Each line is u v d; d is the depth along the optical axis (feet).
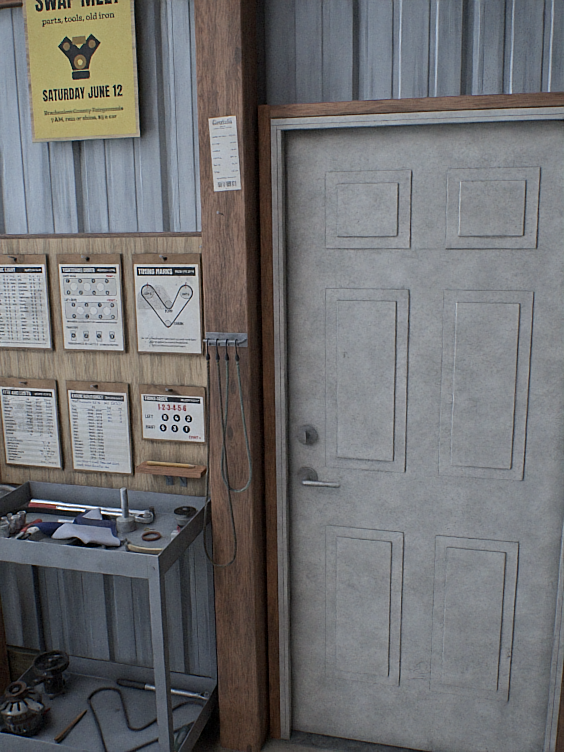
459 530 7.519
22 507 8.272
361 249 7.181
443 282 7.047
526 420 7.110
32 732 7.924
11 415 8.553
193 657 8.938
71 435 8.399
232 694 8.134
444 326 7.121
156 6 7.372
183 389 7.920
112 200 7.911
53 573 9.137
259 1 7.142
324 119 6.881
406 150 6.881
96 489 8.426
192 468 7.987
